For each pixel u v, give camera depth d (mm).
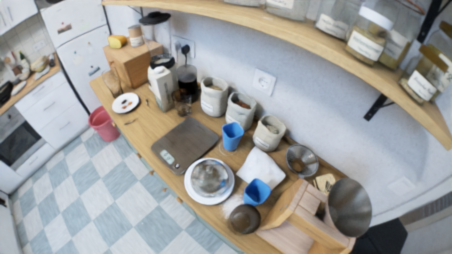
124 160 1508
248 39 515
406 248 580
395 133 319
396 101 163
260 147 608
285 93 546
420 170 277
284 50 455
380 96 313
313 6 318
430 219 500
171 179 531
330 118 471
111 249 955
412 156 292
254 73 587
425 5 116
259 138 585
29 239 750
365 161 440
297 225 317
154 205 1257
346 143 469
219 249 1061
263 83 584
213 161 490
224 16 295
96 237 991
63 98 1251
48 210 1018
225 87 662
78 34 1049
